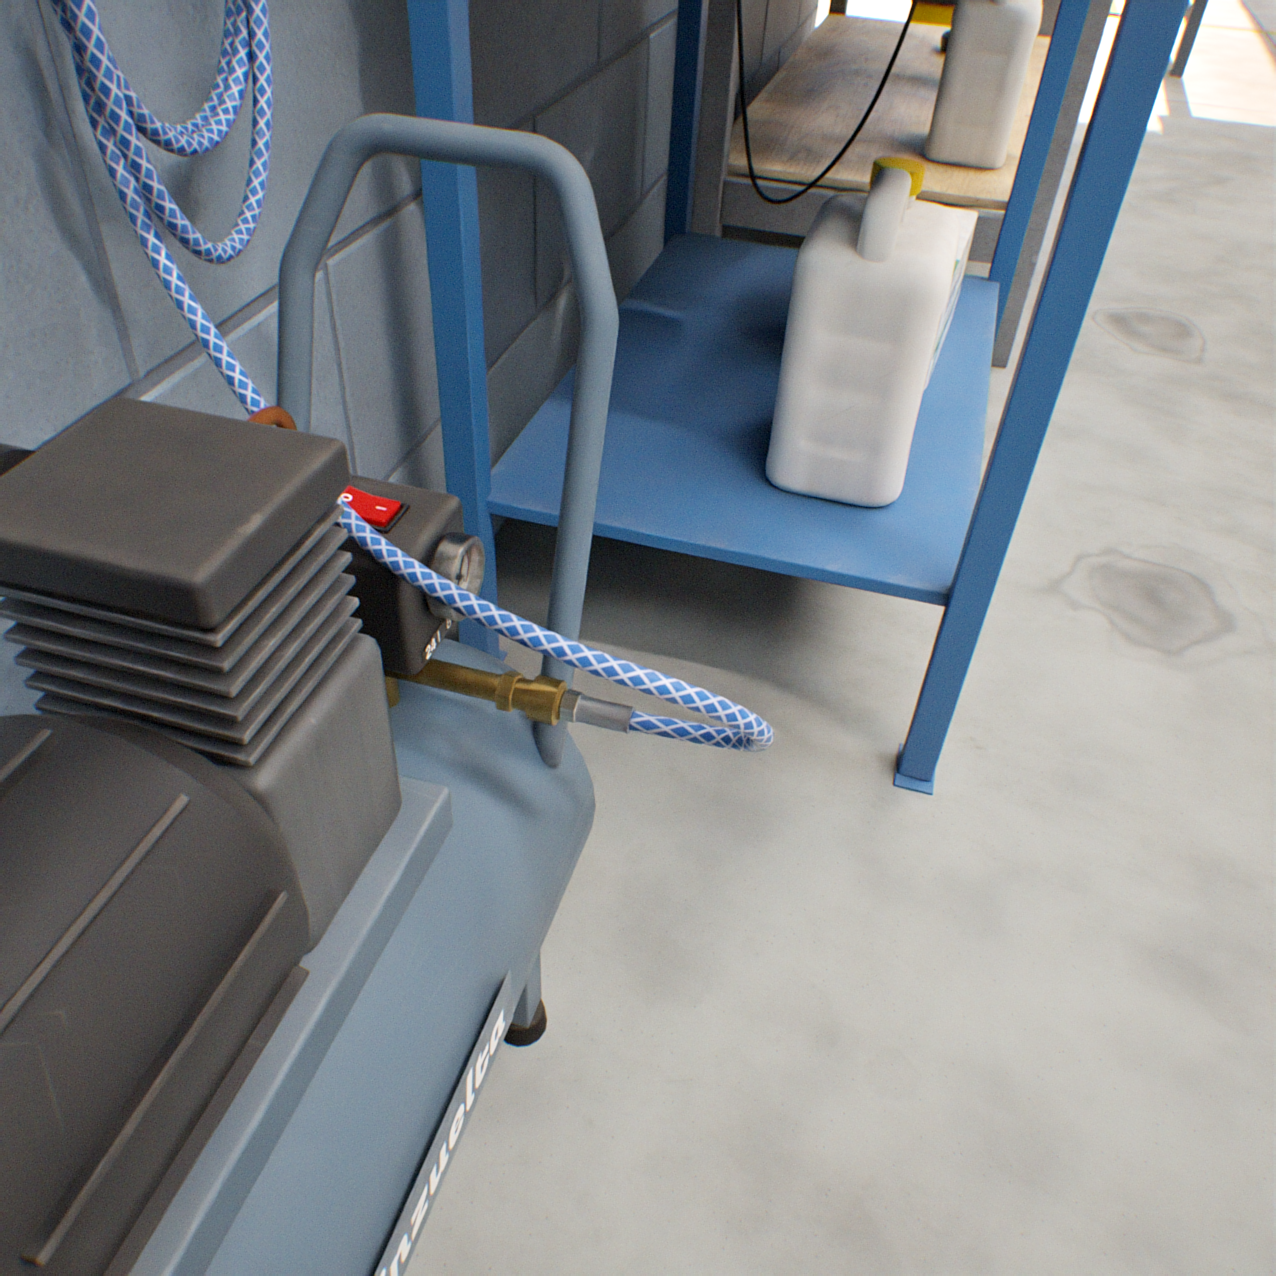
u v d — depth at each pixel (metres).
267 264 0.751
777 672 1.167
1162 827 1.026
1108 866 0.987
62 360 0.588
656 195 1.704
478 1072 0.573
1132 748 1.106
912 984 0.884
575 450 0.594
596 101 1.333
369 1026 0.510
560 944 0.896
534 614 1.222
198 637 0.369
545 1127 0.780
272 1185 0.450
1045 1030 0.858
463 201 0.819
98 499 0.377
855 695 1.145
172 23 0.612
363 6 0.795
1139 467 1.541
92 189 0.584
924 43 2.475
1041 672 1.189
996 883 0.966
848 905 0.940
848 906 0.939
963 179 1.716
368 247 0.879
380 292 0.915
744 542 0.975
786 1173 0.764
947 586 0.939
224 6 0.651
